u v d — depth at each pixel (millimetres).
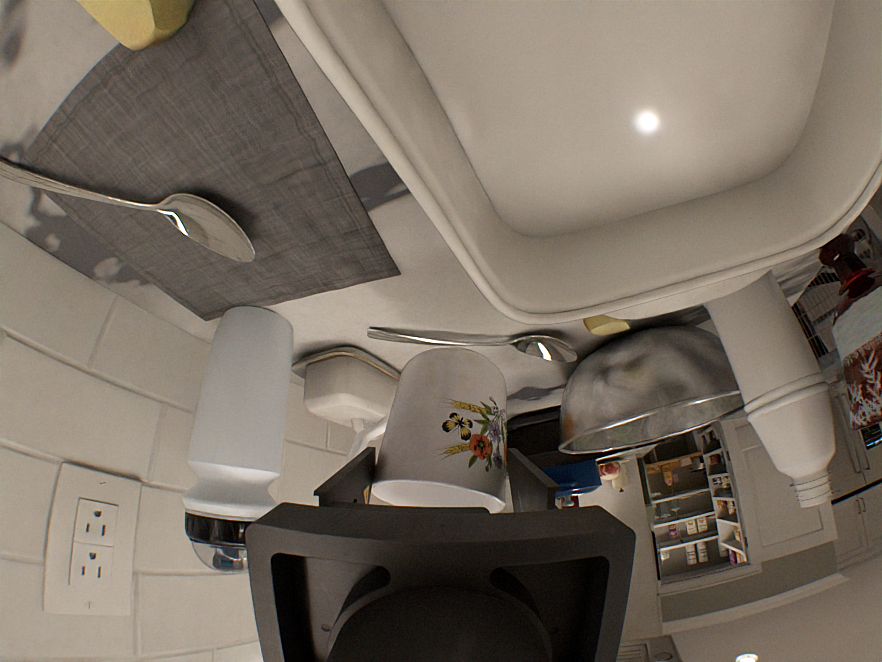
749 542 1825
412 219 190
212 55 96
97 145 113
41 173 113
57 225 149
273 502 212
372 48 79
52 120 92
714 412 349
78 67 79
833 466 1706
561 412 353
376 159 154
